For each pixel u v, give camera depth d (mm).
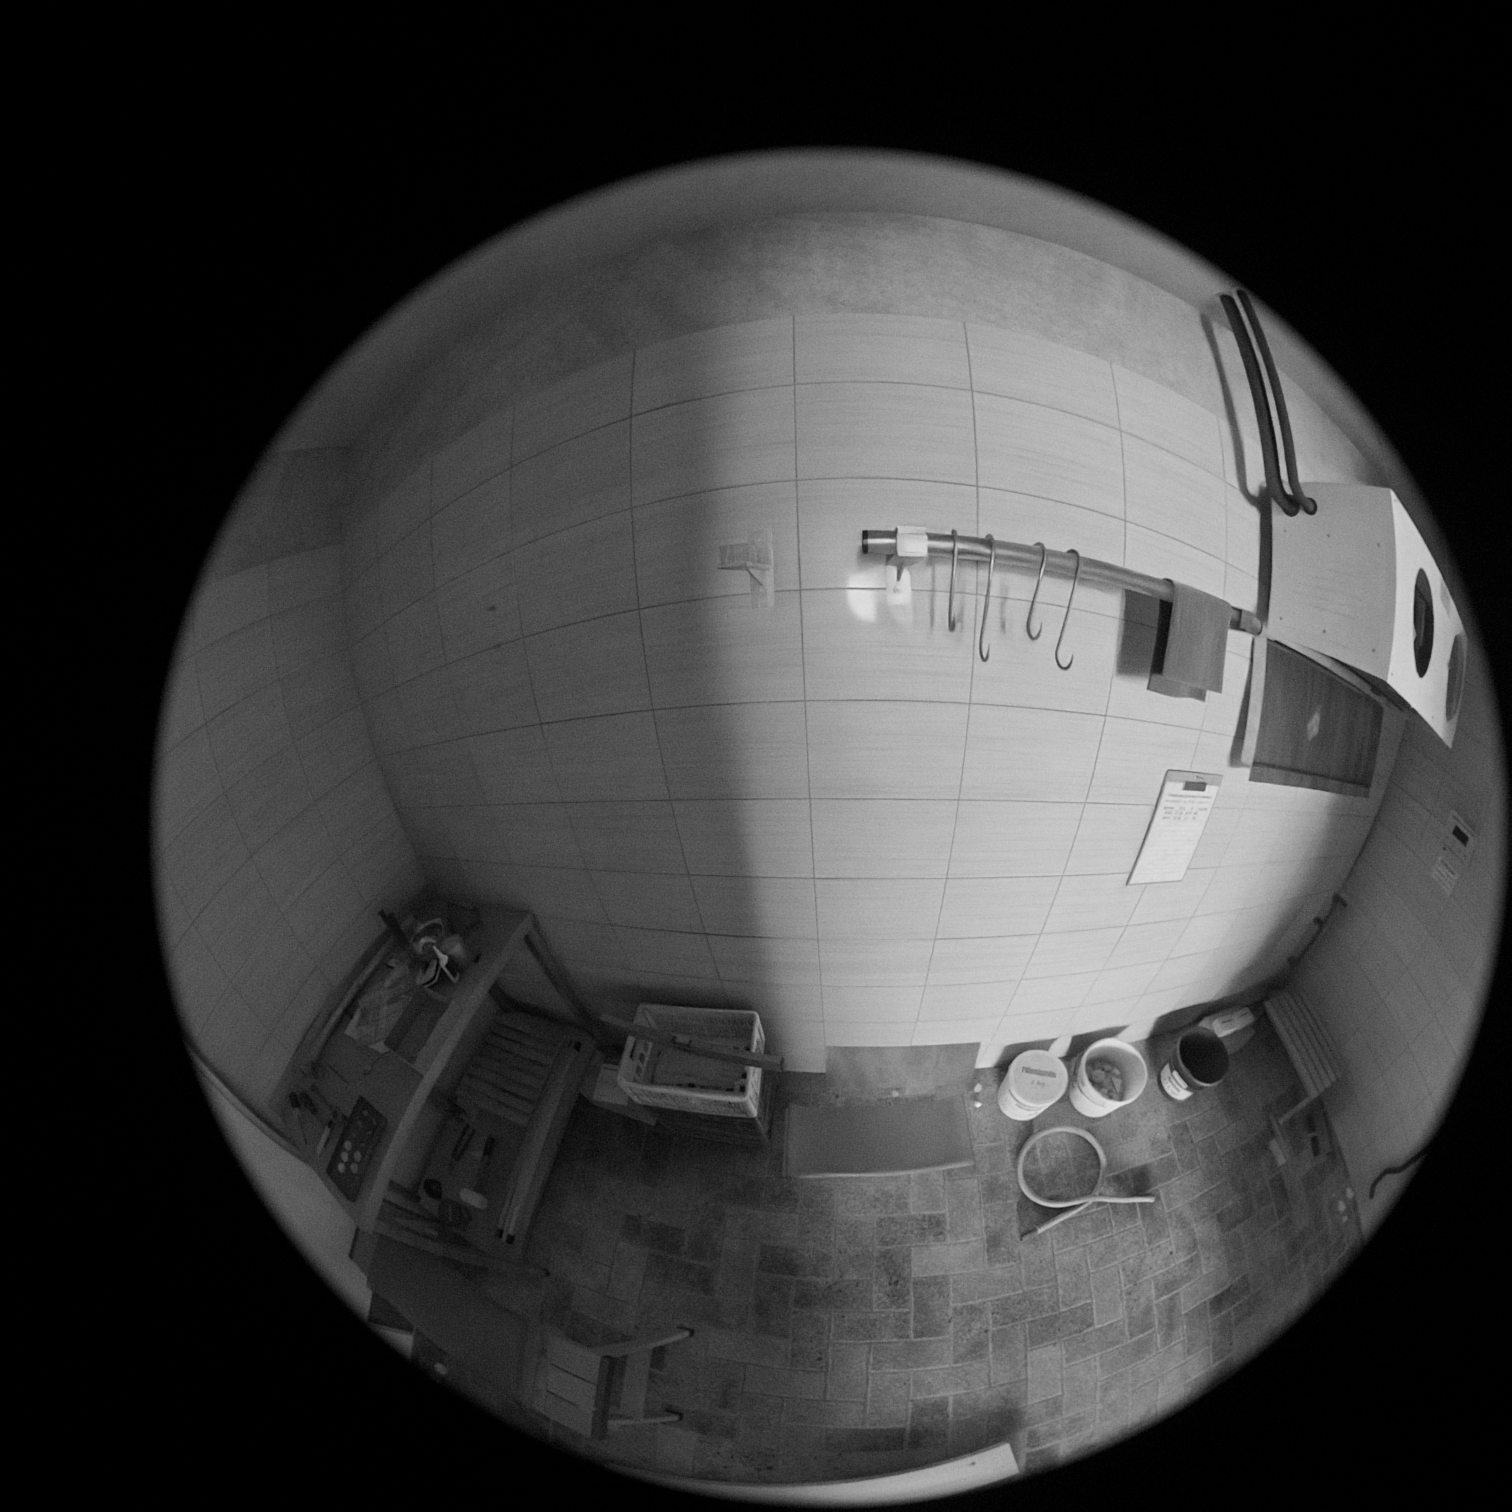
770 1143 1209
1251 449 292
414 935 822
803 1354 506
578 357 337
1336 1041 725
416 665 675
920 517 554
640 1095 982
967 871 920
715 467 513
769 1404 315
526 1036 1283
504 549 558
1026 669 678
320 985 507
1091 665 657
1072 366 331
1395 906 535
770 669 710
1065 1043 1356
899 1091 1388
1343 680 476
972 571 596
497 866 1010
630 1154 1106
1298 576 346
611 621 661
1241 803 769
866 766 801
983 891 949
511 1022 1311
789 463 512
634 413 436
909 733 761
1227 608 409
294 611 333
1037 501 511
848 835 885
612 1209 896
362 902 748
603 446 468
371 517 410
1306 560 306
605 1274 663
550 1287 541
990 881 932
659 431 465
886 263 238
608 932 1106
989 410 426
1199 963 1116
